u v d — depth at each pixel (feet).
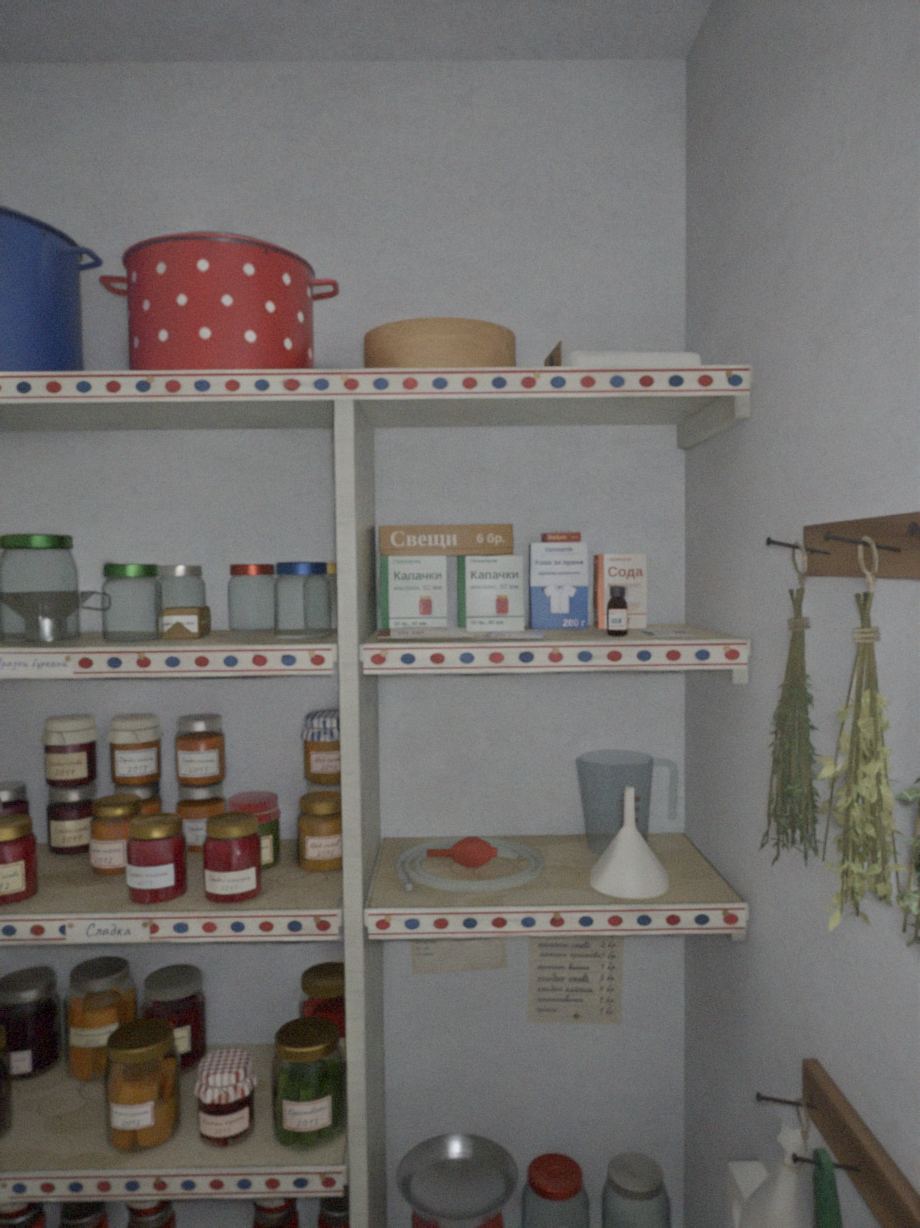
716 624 3.775
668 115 4.152
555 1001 4.377
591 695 4.298
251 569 3.928
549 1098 4.407
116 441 4.207
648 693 4.301
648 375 3.228
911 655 2.184
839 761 2.596
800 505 2.860
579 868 3.767
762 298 3.179
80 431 4.203
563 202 4.169
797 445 2.878
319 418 3.866
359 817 3.332
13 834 3.424
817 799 2.756
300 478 4.226
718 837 3.785
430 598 3.848
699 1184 4.149
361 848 3.343
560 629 3.915
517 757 4.311
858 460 2.452
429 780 4.313
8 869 3.401
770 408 3.114
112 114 4.125
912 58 2.144
